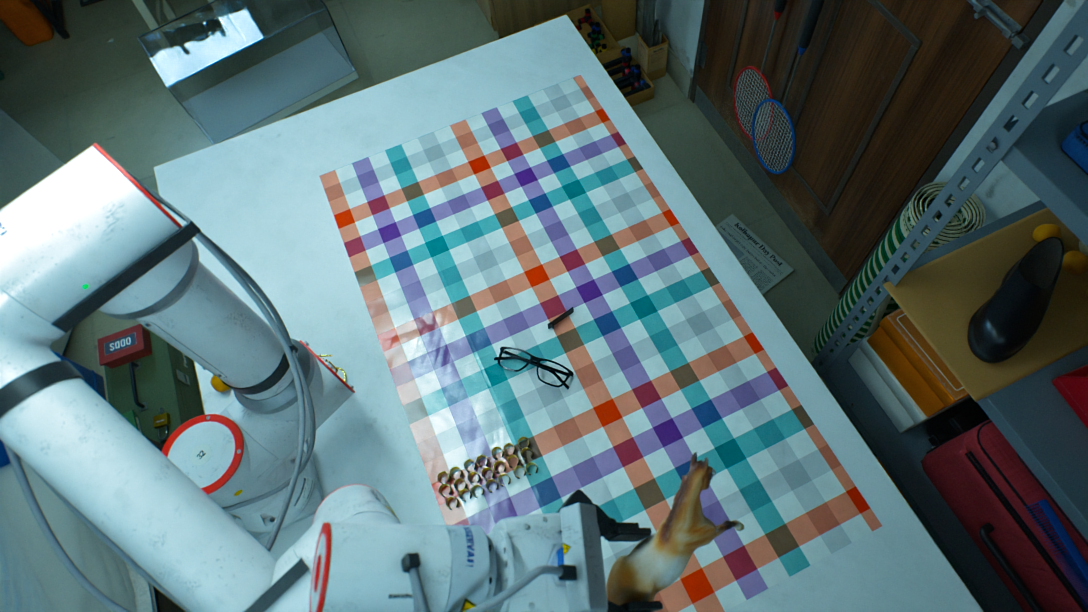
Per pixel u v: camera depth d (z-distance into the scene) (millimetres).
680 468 1083
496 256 1291
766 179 2241
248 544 612
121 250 614
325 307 1260
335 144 1448
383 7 2884
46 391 579
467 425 1137
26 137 2140
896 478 1337
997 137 783
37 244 576
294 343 946
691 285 1238
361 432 1142
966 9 1268
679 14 2345
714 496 1060
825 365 1416
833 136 1808
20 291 573
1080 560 1040
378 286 1274
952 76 1361
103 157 606
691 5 2240
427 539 559
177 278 678
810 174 1985
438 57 2723
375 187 1386
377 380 1185
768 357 1164
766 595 991
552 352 1191
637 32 2726
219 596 579
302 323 1247
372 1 2906
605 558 1026
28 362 583
